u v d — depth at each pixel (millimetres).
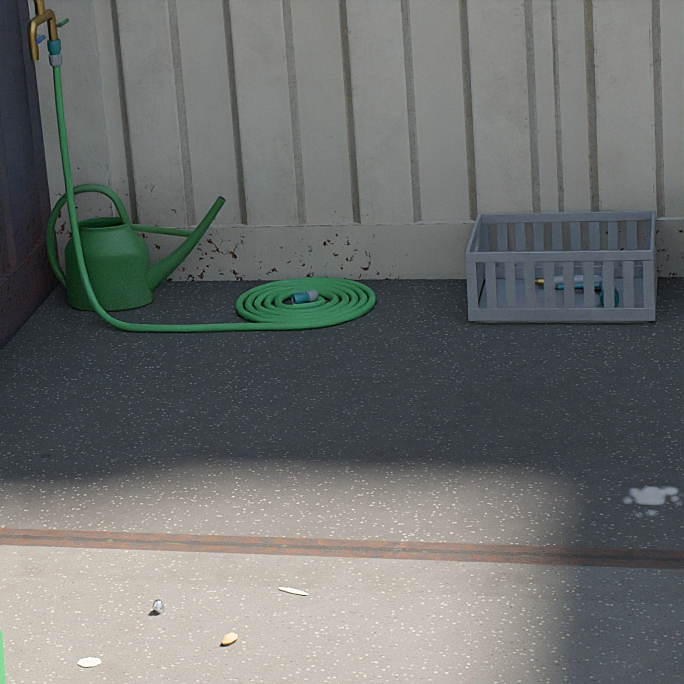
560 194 4703
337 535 3561
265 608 3329
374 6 4689
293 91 4821
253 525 3638
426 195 4804
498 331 4449
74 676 3182
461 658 3103
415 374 4257
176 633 3281
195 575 3473
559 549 3416
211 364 4448
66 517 3760
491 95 4669
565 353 4278
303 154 4865
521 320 4464
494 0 4603
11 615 3405
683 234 4625
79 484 3899
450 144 4750
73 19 4916
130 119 4953
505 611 3230
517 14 4596
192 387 4327
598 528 3475
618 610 3193
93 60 4932
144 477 3897
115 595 3434
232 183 4941
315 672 3111
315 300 4749
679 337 4294
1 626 3371
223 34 4837
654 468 3682
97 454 4032
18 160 4847
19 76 4922
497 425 3950
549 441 3850
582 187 4686
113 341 4663
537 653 3092
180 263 4847
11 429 4210
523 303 4569
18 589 3496
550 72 4631
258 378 4335
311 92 4814
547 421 3942
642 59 4543
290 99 4820
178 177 4960
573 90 4627
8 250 4813
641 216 4609
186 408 4215
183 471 3904
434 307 4644
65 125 5005
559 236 4682
